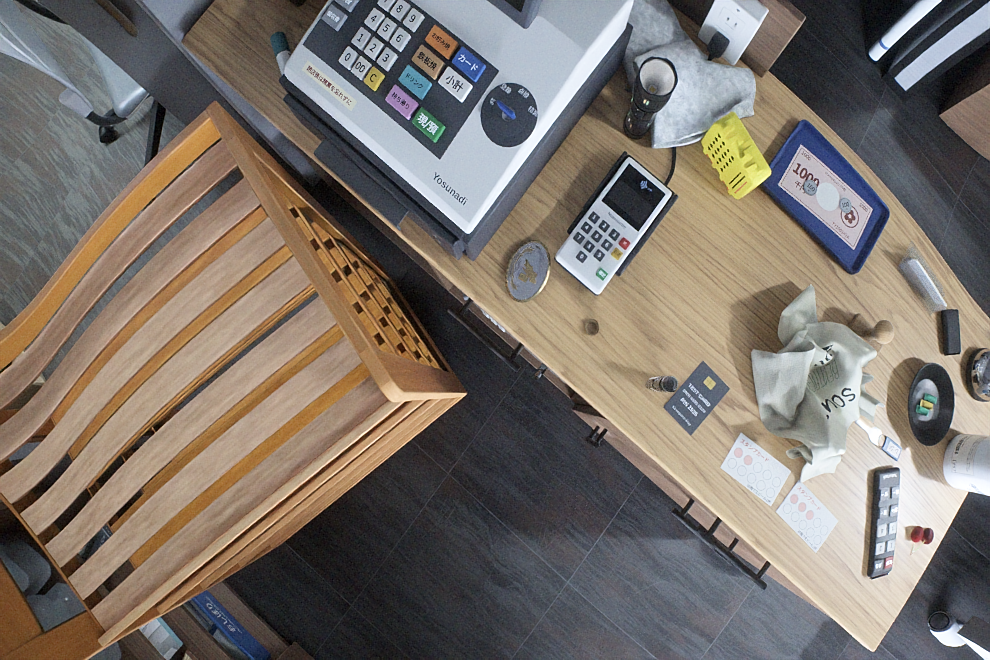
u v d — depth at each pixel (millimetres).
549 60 710
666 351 849
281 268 794
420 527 1713
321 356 802
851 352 773
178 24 903
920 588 1666
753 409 840
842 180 863
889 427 835
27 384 764
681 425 839
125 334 966
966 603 1659
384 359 726
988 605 1659
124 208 727
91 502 778
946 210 1776
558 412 1736
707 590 1687
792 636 1668
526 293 849
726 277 857
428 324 1763
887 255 857
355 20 742
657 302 855
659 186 825
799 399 802
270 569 1707
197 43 902
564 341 852
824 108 1808
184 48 964
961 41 1481
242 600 1632
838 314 850
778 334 813
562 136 840
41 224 1815
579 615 1686
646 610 1685
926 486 824
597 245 819
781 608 1677
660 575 1693
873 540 806
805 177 863
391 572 1703
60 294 734
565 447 1727
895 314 849
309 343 800
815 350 792
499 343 1756
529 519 1711
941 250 1764
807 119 877
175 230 1799
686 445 837
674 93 848
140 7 914
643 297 856
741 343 849
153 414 785
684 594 1687
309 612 1695
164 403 786
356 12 741
